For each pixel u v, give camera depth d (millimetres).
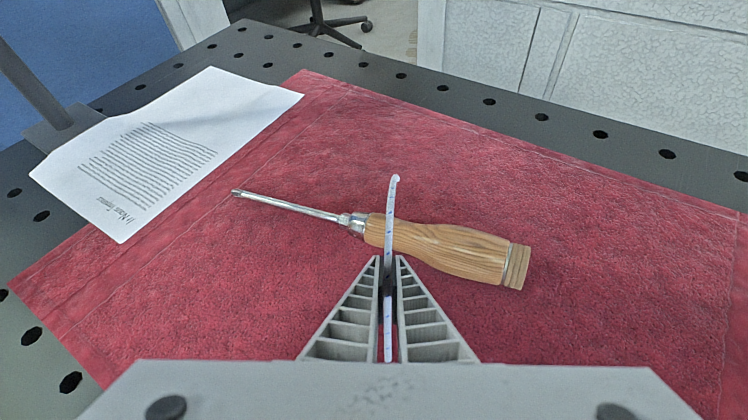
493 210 263
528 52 605
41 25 919
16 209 302
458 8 620
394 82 384
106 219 281
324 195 283
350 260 244
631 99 562
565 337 203
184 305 231
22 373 215
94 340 220
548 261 234
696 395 181
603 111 598
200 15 1261
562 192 269
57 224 288
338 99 364
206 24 1291
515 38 600
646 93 545
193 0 1222
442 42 673
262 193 289
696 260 227
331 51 435
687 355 193
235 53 448
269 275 241
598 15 517
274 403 62
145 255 258
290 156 314
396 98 366
